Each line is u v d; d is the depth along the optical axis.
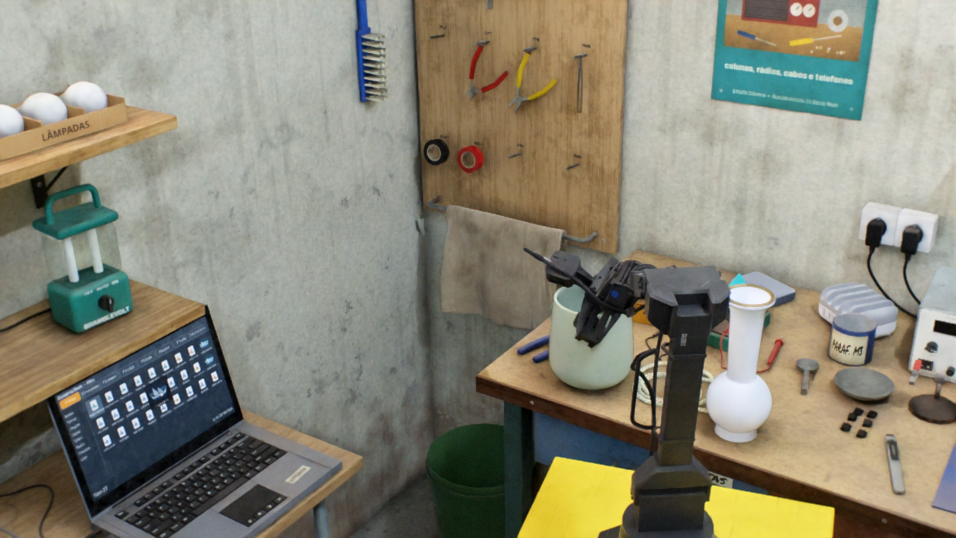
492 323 2.747
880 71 1.976
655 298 1.255
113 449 1.737
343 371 2.605
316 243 2.411
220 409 1.912
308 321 2.449
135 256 1.984
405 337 2.799
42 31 1.723
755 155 2.174
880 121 2.009
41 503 1.780
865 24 1.958
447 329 2.846
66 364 1.634
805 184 2.137
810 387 1.868
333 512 2.704
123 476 1.752
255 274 2.266
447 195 2.650
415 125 2.626
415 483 2.992
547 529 1.564
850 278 2.156
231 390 1.933
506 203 2.555
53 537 1.700
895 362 1.939
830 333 2.041
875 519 1.573
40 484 1.821
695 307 1.267
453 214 2.579
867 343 1.911
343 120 2.394
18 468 1.874
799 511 1.591
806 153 2.112
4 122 1.500
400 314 2.756
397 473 2.916
